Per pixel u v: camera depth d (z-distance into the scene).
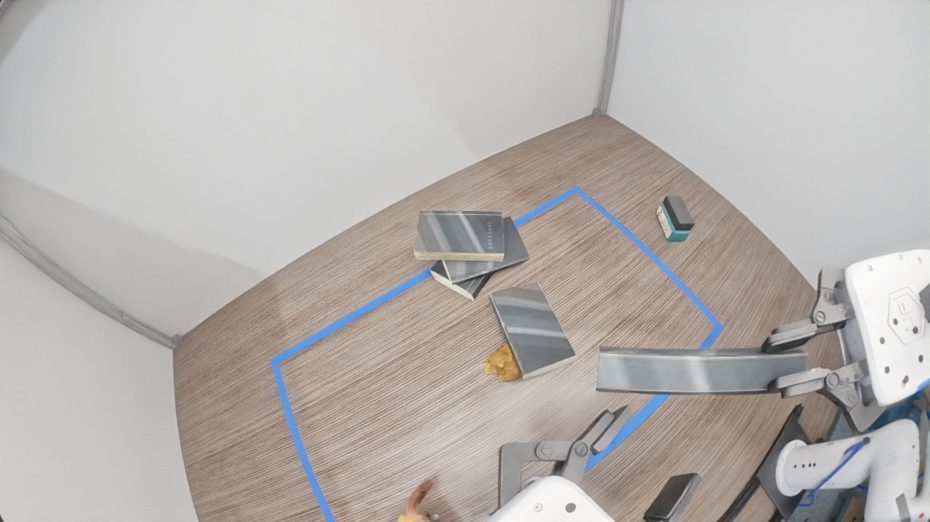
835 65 0.226
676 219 0.617
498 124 0.834
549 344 0.511
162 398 0.504
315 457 0.479
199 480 0.426
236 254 0.641
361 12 0.429
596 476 0.415
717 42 0.480
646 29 0.643
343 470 0.464
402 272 0.708
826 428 0.301
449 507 0.416
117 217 0.362
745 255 0.606
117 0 0.135
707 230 0.668
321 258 0.764
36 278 0.204
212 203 0.517
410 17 0.485
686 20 0.515
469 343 0.593
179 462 0.434
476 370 0.560
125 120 0.279
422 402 0.535
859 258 0.333
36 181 0.165
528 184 0.825
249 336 0.650
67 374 0.230
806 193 0.450
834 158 0.334
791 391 0.107
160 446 0.406
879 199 0.240
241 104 0.426
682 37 0.561
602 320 0.582
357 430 0.510
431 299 0.659
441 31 0.541
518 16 0.589
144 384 0.463
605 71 0.863
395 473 0.459
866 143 0.233
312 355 0.609
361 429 0.511
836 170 0.340
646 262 0.642
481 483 0.438
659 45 0.643
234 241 0.614
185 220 0.493
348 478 0.455
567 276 0.651
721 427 0.405
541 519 0.111
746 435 0.378
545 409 0.501
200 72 0.333
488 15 0.556
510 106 0.804
